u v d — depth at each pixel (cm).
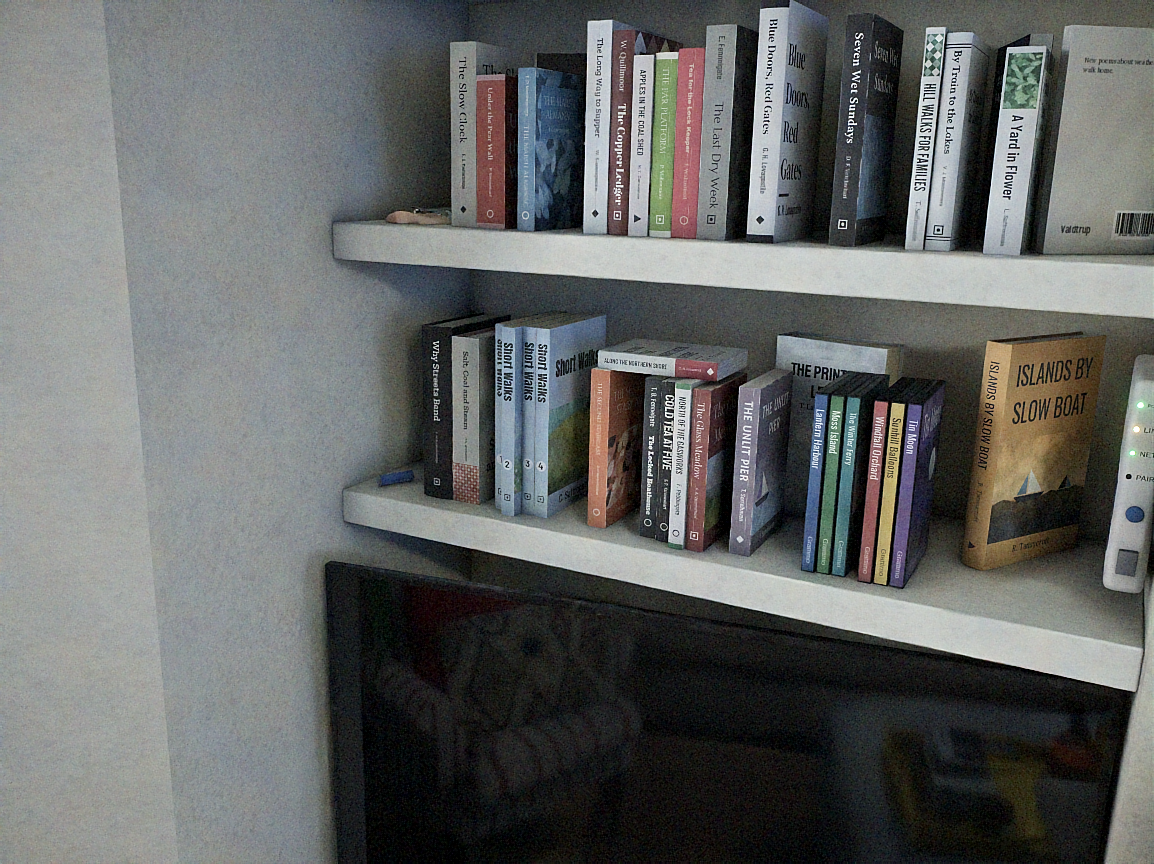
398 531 130.2
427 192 140.6
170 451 107.8
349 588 124.9
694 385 110.6
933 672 104.1
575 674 117.6
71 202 97.8
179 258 105.5
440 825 128.9
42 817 112.6
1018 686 101.7
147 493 106.0
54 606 107.1
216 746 119.6
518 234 113.1
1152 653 92.1
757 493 112.1
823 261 98.3
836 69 122.5
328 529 131.9
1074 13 110.1
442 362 125.7
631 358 115.0
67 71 94.9
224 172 109.1
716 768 114.5
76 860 114.6
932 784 106.9
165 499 108.1
